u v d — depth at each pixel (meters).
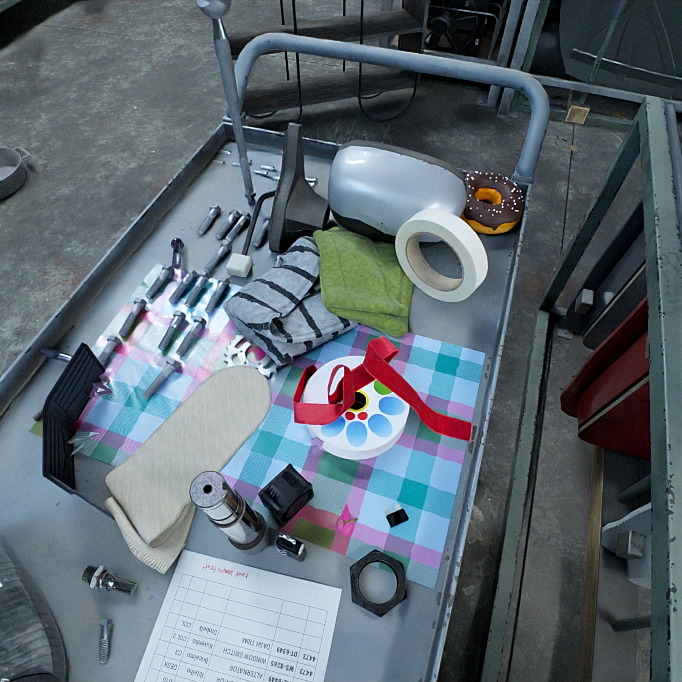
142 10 3.209
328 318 0.548
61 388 0.465
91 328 0.569
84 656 0.377
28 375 0.527
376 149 0.586
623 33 2.135
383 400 0.483
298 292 0.558
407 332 0.561
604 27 2.138
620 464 1.253
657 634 0.469
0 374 1.531
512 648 1.095
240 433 0.487
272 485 0.419
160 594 0.404
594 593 1.094
